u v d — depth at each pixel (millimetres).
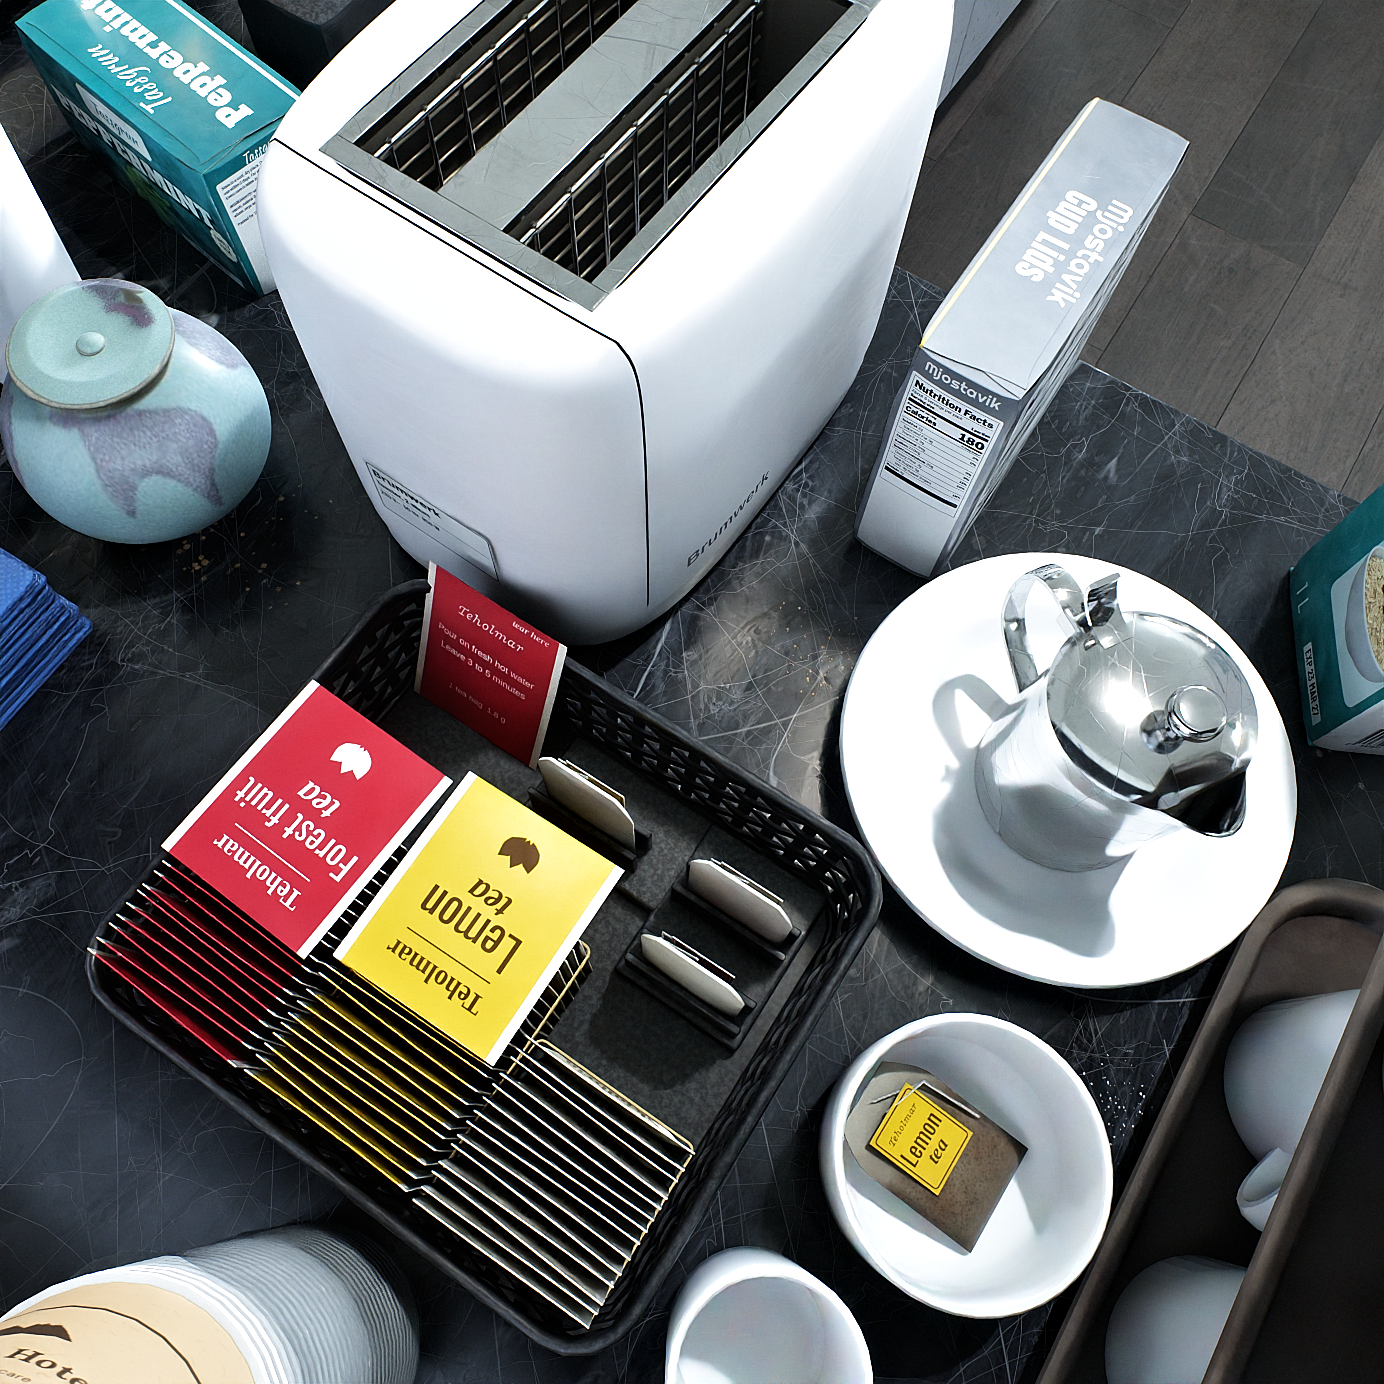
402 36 359
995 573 480
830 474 525
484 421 333
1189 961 420
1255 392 1629
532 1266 330
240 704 474
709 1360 384
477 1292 341
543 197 340
